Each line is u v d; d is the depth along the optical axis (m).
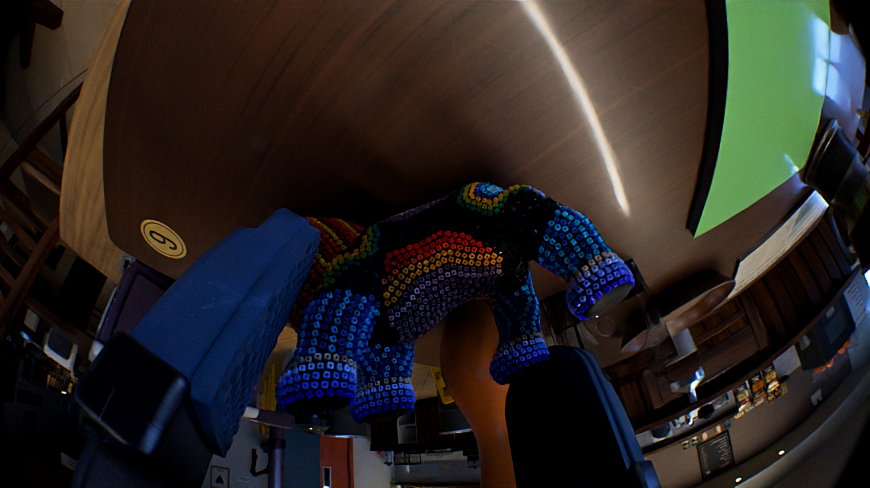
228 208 0.107
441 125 0.092
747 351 0.424
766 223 0.163
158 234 0.111
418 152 0.099
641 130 0.094
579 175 0.112
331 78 0.075
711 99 0.077
